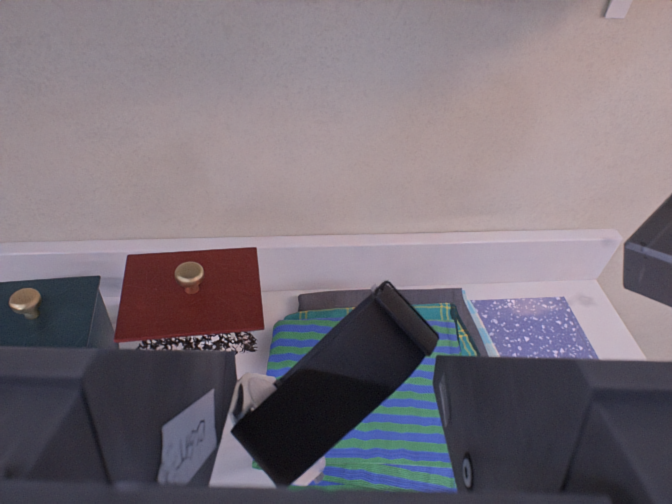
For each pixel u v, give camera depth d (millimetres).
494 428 94
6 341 400
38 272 525
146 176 482
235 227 538
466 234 573
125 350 72
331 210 536
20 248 510
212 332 385
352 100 450
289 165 491
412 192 531
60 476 56
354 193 524
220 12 387
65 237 523
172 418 94
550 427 70
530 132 494
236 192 506
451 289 579
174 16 385
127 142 455
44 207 494
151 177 483
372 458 432
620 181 552
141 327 383
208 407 119
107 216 510
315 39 409
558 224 588
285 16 394
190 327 386
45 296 434
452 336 520
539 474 73
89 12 377
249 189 506
